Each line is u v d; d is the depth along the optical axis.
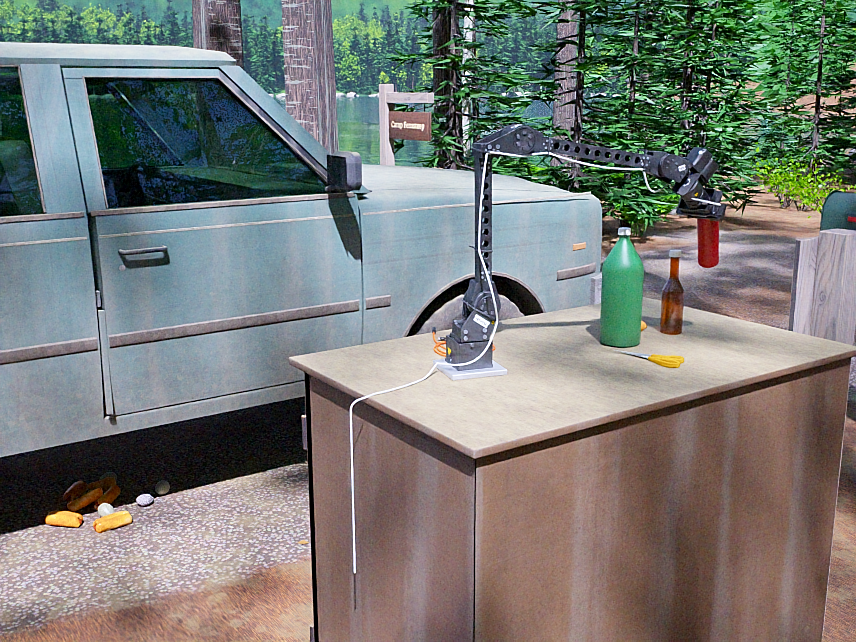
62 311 3.412
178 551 3.616
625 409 2.024
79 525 3.815
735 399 2.262
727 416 2.257
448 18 12.960
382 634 2.254
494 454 1.858
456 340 2.268
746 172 12.549
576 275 4.829
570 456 1.980
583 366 2.340
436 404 2.062
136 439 4.781
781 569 2.518
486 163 2.191
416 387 2.180
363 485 2.231
